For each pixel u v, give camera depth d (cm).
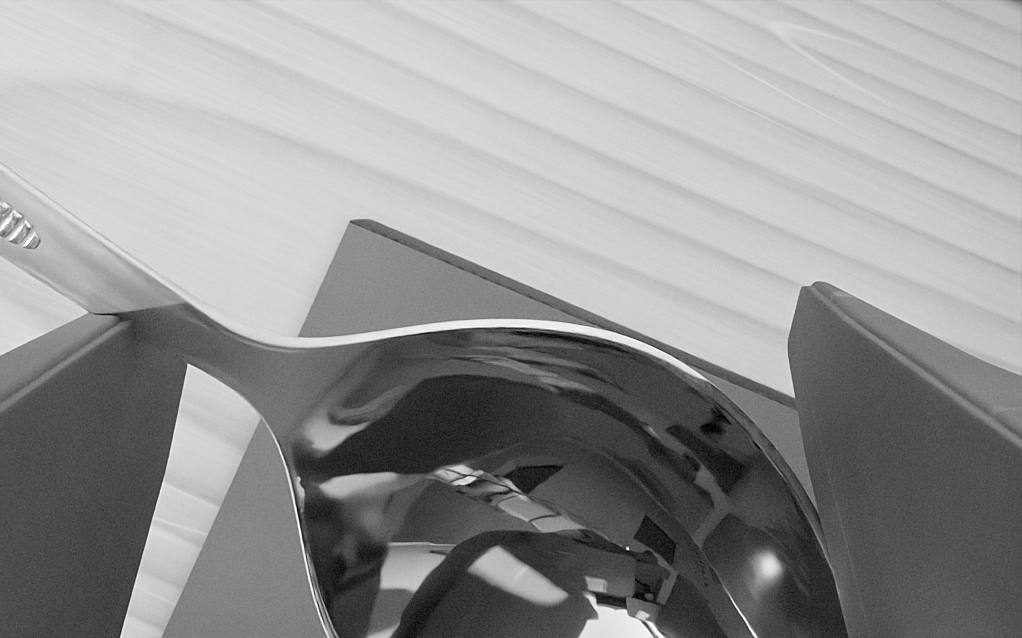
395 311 25.2
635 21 26.0
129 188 25.1
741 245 26.1
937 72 26.5
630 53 26.0
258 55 25.4
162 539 25.1
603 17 26.0
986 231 26.6
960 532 10.3
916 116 26.5
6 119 25.0
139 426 13.1
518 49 25.8
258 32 25.4
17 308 24.9
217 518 24.9
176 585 25.1
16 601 10.2
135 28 25.2
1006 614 9.5
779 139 26.2
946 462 10.5
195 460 25.2
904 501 11.5
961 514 10.2
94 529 11.9
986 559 9.8
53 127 25.0
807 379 14.6
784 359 26.2
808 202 26.3
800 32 26.3
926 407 10.9
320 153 25.4
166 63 25.2
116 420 12.4
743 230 26.1
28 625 10.5
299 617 25.0
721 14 26.2
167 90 25.2
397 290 25.3
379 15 25.6
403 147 25.6
